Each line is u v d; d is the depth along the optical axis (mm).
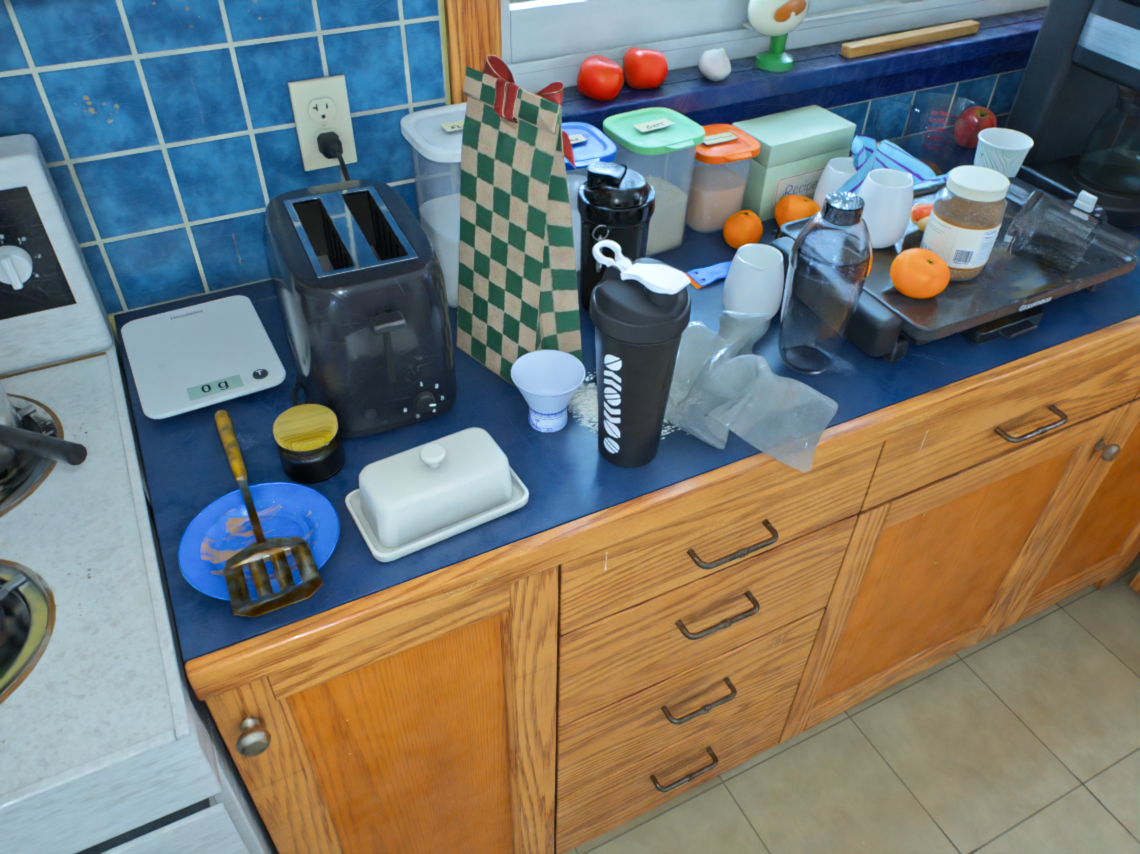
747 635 1229
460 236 1011
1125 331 1156
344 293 853
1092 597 1967
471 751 1090
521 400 1024
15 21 906
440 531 862
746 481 954
